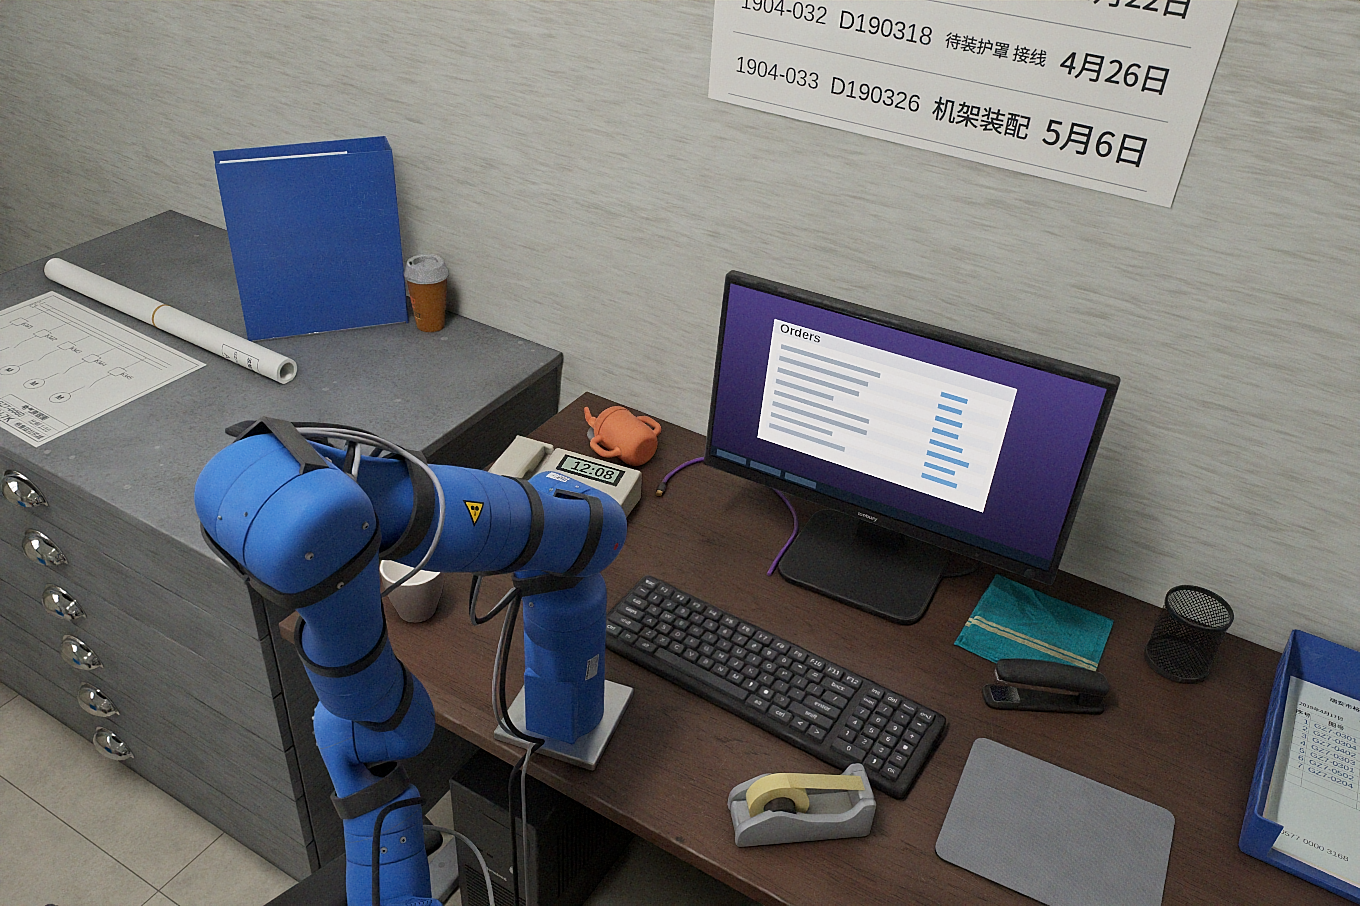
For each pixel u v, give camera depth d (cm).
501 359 190.4
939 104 138.9
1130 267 136.5
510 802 127.7
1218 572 149.6
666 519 166.7
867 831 122.1
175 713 180.9
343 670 87.5
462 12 170.5
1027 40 130.0
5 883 193.9
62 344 187.1
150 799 209.3
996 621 151.5
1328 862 122.4
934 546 162.8
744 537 164.2
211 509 75.6
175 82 213.5
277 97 200.8
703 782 127.8
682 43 153.7
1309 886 120.6
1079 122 131.3
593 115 167.0
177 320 188.4
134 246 218.3
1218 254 130.5
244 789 181.0
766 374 149.0
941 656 146.2
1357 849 123.9
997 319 148.8
